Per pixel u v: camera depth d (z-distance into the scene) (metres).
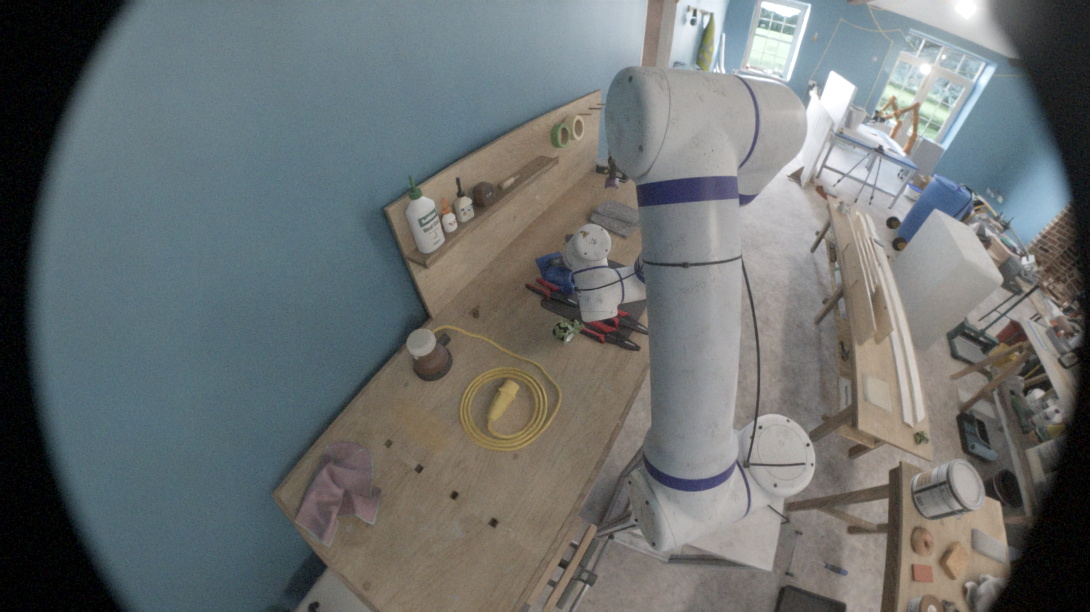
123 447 0.357
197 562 0.517
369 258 0.839
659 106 0.291
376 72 0.615
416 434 0.820
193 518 0.507
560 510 0.701
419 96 0.752
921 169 3.834
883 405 1.127
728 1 4.496
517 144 1.104
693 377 0.393
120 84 0.233
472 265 1.168
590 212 1.483
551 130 1.225
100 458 0.317
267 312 0.613
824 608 0.979
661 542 0.446
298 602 0.905
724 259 0.348
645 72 0.294
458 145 0.961
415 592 0.565
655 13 2.336
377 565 0.596
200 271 0.450
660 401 0.441
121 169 0.277
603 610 1.110
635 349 0.979
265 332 0.622
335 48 0.506
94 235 0.269
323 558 0.588
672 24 2.319
